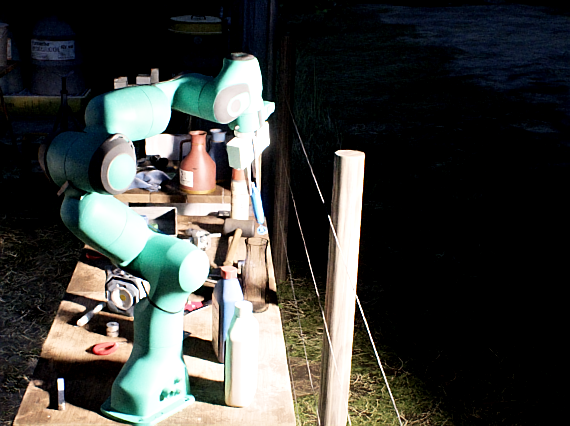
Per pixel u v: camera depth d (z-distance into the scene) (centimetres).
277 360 225.9
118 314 248.2
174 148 405.4
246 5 1056.2
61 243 540.6
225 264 283.8
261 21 662.3
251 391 203.8
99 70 992.5
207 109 198.4
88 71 944.2
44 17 850.4
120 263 190.2
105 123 172.5
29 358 399.7
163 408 199.7
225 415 199.9
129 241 182.0
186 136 403.7
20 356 401.1
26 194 631.5
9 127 705.2
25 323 433.6
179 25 815.9
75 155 169.2
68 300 255.7
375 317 454.2
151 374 197.7
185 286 190.0
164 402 200.0
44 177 655.8
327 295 245.8
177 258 189.2
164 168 392.7
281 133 467.4
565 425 348.7
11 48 866.6
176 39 820.5
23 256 517.9
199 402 204.8
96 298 257.9
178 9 956.1
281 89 460.8
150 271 192.4
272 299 262.0
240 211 321.9
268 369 221.2
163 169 391.1
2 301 456.9
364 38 1408.6
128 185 171.4
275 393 210.1
